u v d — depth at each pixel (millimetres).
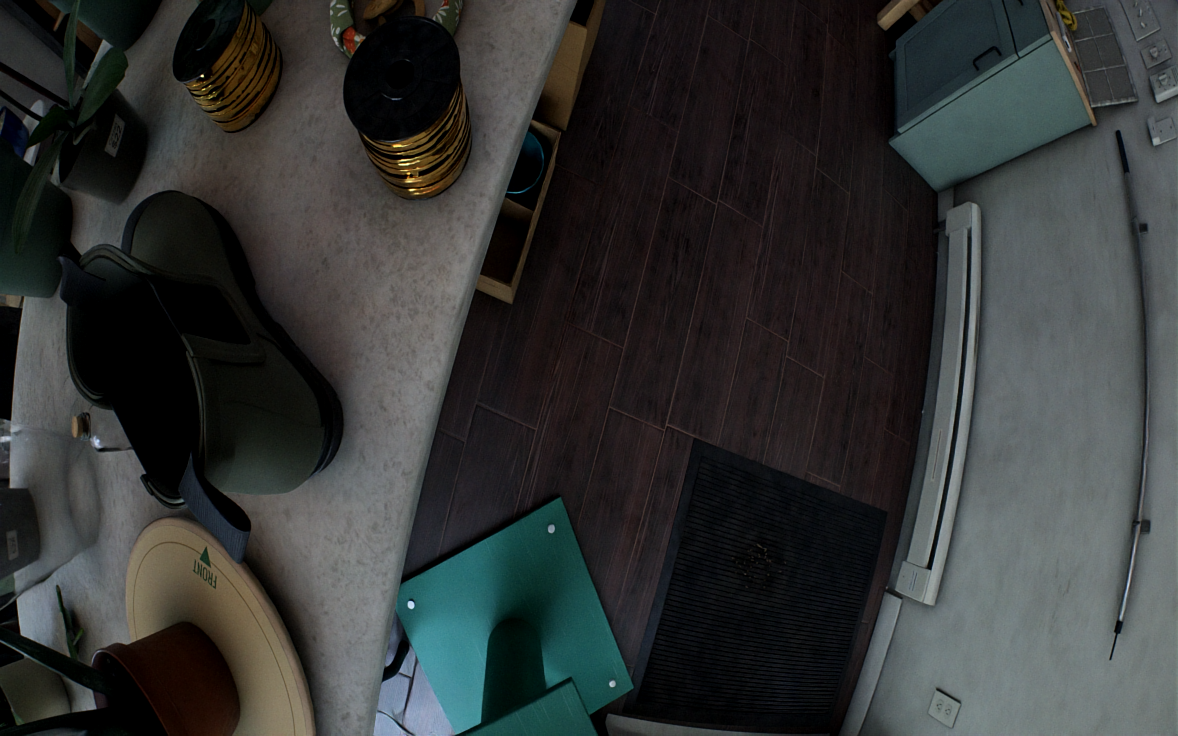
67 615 192
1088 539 570
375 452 321
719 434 1178
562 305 1102
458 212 341
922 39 1179
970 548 1000
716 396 1178
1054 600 634
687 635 1129
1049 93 704
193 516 278
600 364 1116
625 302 1136
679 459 1150
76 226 234
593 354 1114
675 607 1125
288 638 277
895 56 1400
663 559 1131
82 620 212
